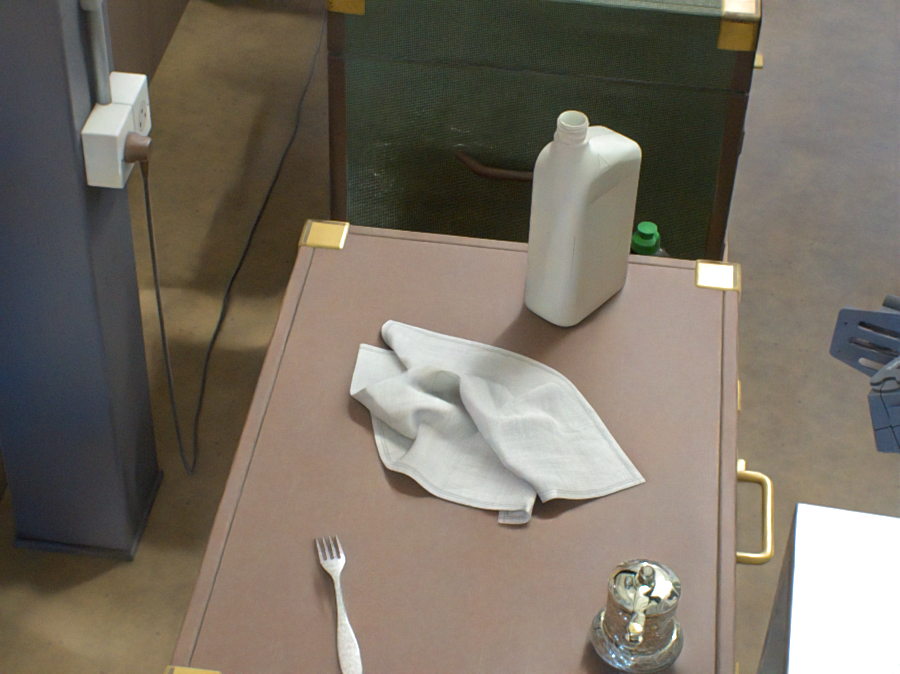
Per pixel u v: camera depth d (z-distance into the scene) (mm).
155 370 2546
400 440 1563
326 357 1644
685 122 2064
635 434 1581
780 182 2942
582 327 1688
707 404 1613
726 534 1493
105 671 2139
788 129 3060
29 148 1857
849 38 3292
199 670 1366
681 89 2036
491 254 1768
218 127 3009
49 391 2092
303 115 3044
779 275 2756
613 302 1718
